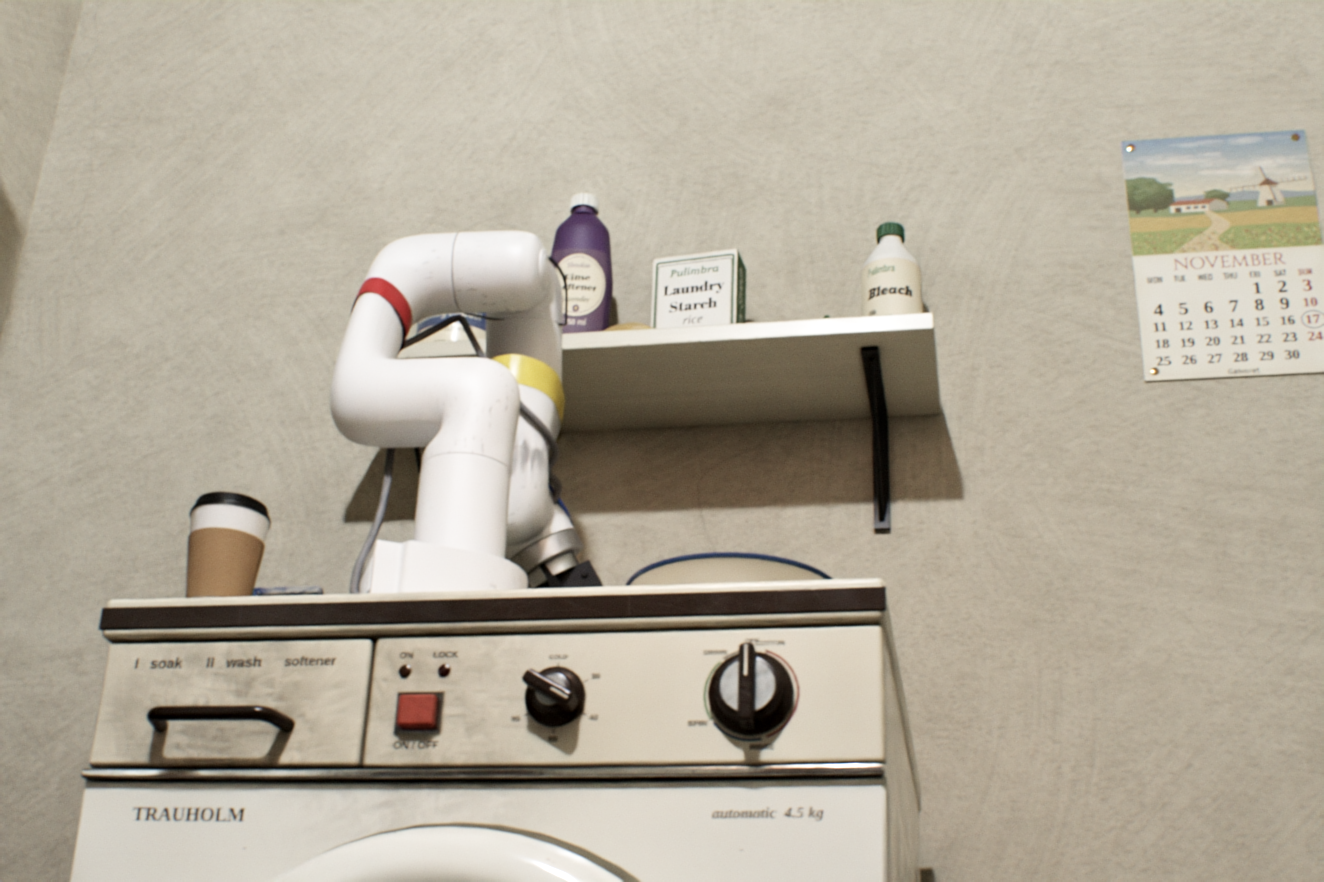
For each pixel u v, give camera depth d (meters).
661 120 2.247
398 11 2.420
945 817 1.780
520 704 1.242
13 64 2.350
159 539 2.107
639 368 1.915
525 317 1.765
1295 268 1.979
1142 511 1.887
